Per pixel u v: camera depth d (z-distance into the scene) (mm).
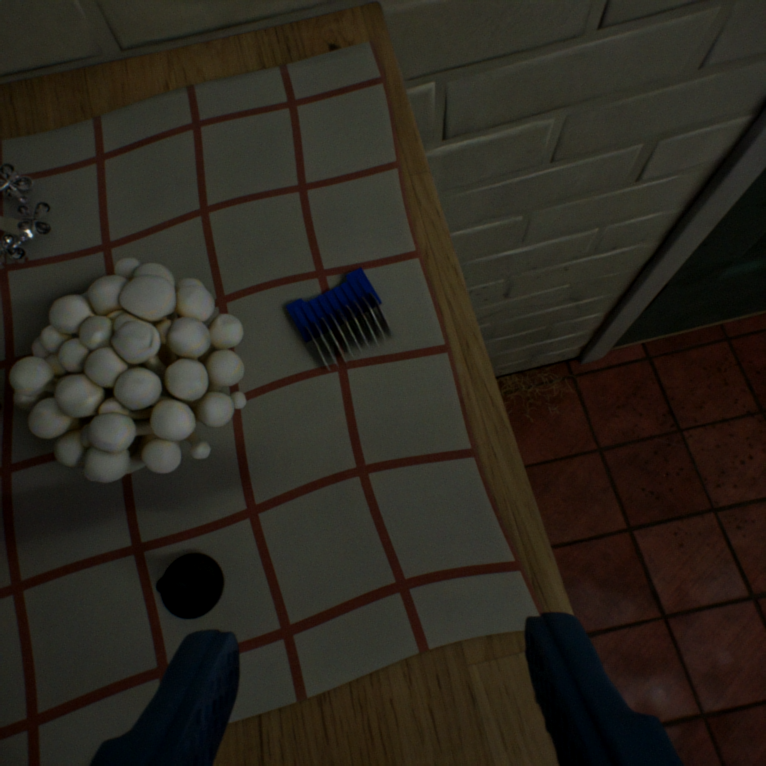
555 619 140
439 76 505
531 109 563
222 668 138
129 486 331
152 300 273
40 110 408
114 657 306
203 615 304
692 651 1125
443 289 357
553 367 1294
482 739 288
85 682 303
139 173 389
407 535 315
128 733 115
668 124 636
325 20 418
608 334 1151
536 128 586
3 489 334
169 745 112
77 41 408
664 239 876
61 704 301
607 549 1181
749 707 1097
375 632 302
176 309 287
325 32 415
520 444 1249
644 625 1140
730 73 590
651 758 101
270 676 299
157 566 318
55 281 370
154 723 116
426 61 483
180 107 402
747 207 847
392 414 335
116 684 302
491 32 474
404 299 354
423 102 522
